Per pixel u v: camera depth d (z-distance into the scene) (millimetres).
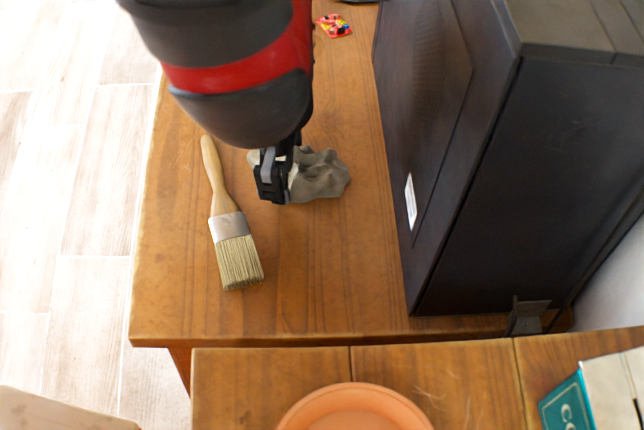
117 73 1854
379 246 704
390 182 739
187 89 346
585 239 529
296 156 729
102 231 1541
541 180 449
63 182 1617
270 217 716
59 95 1794
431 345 488
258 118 372
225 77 329
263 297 661
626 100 375
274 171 617
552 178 448
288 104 376
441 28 495
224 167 751
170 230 698
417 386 468
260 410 451
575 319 671
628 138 409
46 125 1725
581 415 387
